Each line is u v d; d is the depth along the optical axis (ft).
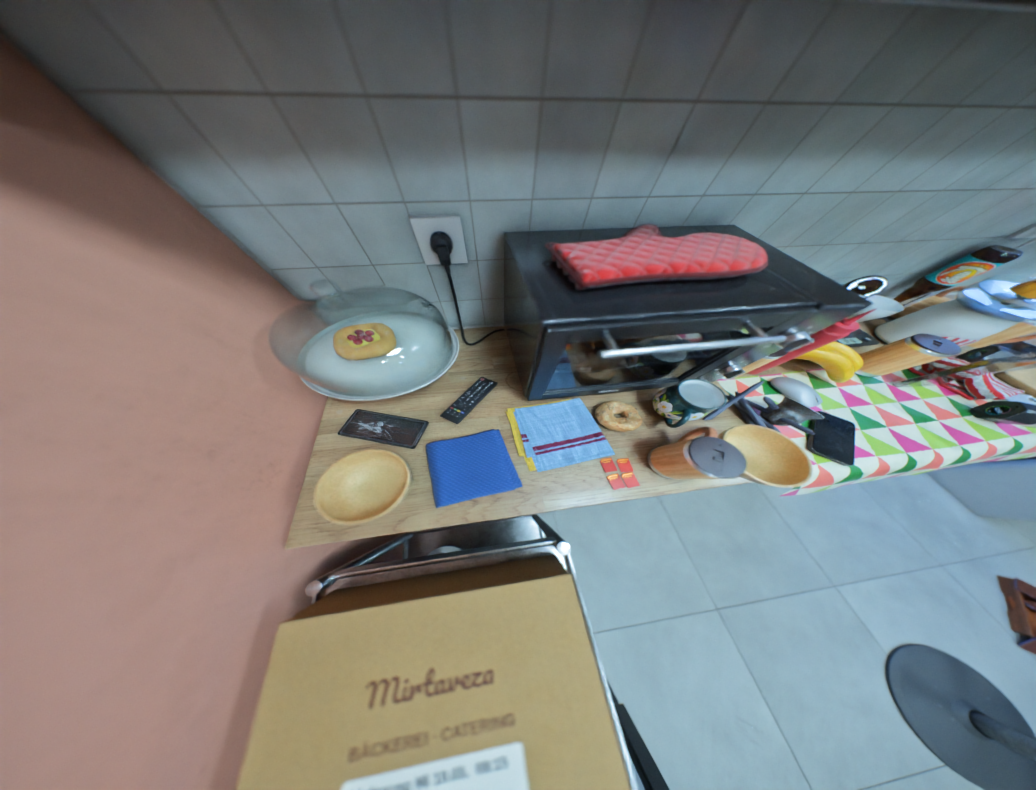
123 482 0.701
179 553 0.790
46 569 0.563
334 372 1.277
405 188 1.035
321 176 0.963
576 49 0.750
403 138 0.889
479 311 1.824
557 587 0.972
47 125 0.681
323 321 1.754
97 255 0.730
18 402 0.566
